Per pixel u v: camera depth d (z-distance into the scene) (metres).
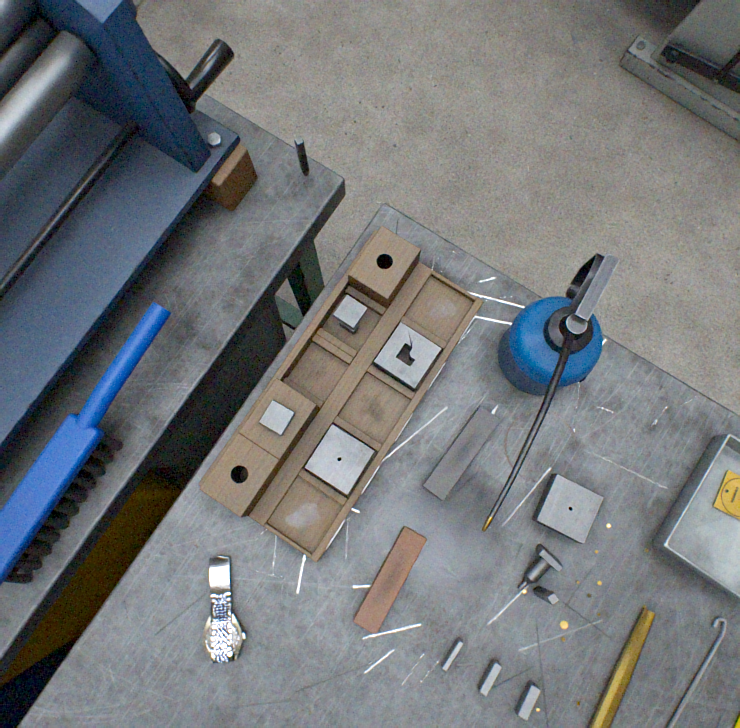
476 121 1.644
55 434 0.564
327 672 0.582
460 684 0.581
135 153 0.609
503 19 1.707
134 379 0.637
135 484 0.641
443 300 0.648
